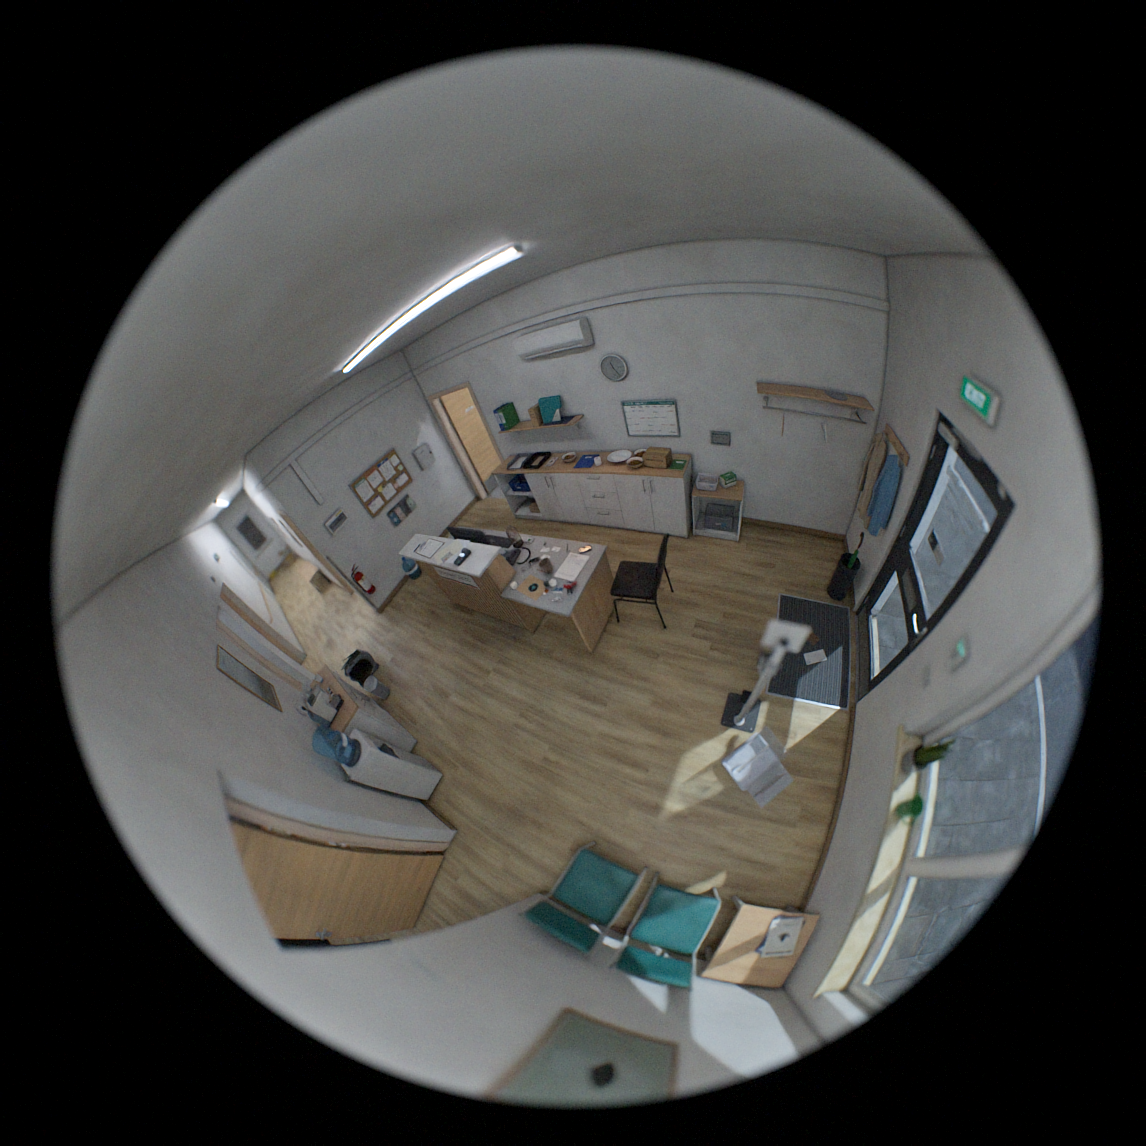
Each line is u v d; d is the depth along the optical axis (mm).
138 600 602
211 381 426
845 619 2343
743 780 1849
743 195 516
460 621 3775
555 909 1170
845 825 1155
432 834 1826
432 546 3021
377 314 1193
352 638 4197
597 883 1341
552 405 3368
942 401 774
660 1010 432
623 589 2833
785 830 1470
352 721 2125
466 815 2176
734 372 2315
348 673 3312
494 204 504
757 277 1523
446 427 4634
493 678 3101
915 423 1152
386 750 2114
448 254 820
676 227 1110
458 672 3262
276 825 794
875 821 873
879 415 1745
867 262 849
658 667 2712
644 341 2481
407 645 3754
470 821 2132
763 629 2615
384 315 1300
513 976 569
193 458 779
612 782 2149
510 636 3410
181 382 266
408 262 711
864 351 1456
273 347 636
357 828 1254
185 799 289
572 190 519
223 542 4799
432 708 3023
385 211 308
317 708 1974
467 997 358
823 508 2805
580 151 283
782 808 1592
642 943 1132
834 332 1513
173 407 306
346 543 3712
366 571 4071
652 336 2406
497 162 274
